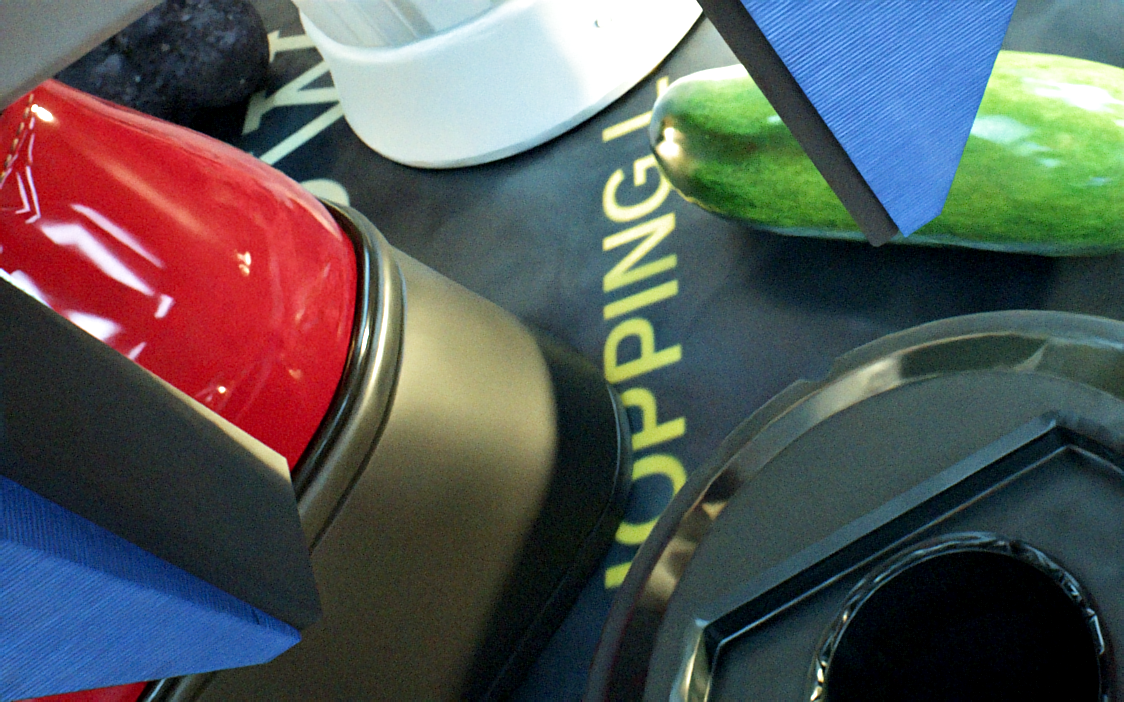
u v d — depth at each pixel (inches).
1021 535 6.98
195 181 8.37
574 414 10.03
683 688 7.01
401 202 13.23
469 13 12.35
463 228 12.66
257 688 8.38
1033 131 9.18
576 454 9.86
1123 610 6.57
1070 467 7.09
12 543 3.26
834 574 7.23
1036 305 9.80
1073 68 9.40
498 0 12.35
